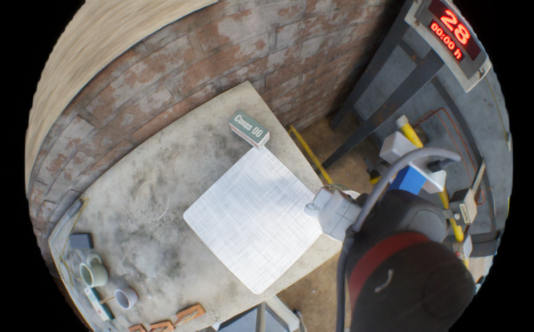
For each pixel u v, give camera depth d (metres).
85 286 0.360
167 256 0.443
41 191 0.280
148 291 0.412
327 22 0.512
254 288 0.427
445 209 0.368
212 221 0.467
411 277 0.073
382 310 0.069
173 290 0.419
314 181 0.500
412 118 0.740
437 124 0.617
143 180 0.492
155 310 0.397
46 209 0.337
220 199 0.482
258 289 0.426
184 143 0.521
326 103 1.239
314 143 1.444
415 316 0.050
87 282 0.326
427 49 0.473
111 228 0.452
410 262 0.083
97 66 0.225
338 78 0.978
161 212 0.472
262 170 0.502
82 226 0.444
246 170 0.502
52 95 0.169
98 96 0.295
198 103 0.547
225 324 0.871
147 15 0.217
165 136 0.526
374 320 0.068
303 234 0.463
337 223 0.204
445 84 0.485
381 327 0.060
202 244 0.455
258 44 0.470
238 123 0.482
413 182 0.172
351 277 0.129
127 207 0.471
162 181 0.493
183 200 0.482
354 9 0.498
